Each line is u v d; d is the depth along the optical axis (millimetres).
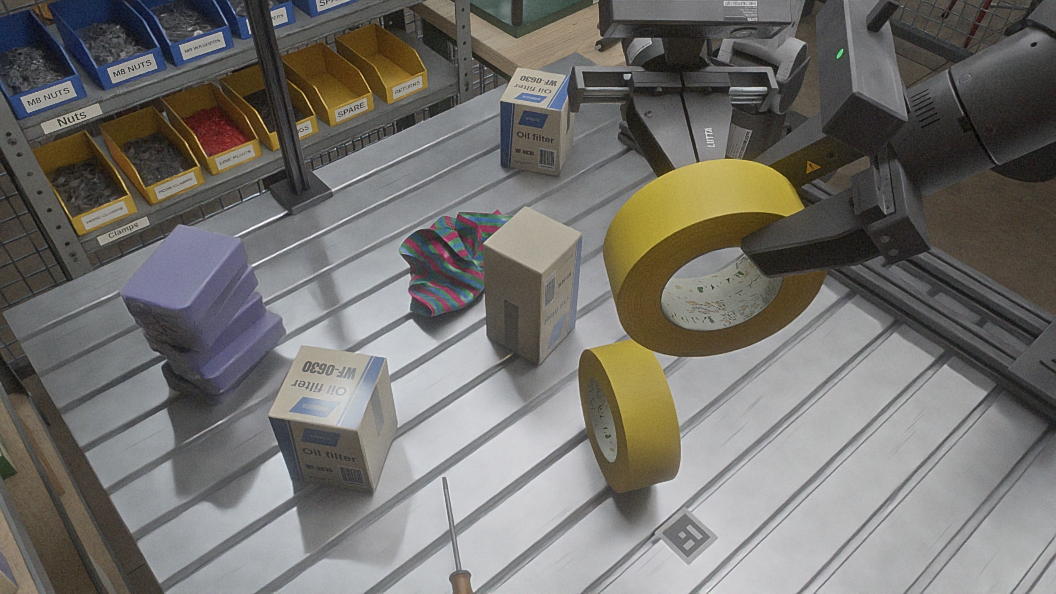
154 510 756
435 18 1873
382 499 768
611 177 1105
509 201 1067
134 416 828
